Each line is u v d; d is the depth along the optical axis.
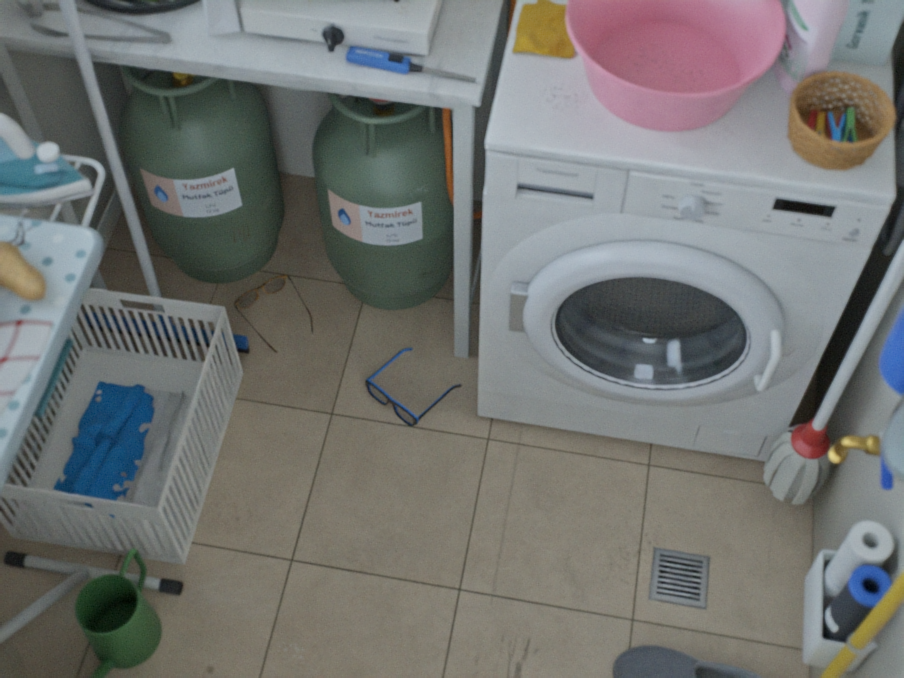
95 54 2.004
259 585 2.321
